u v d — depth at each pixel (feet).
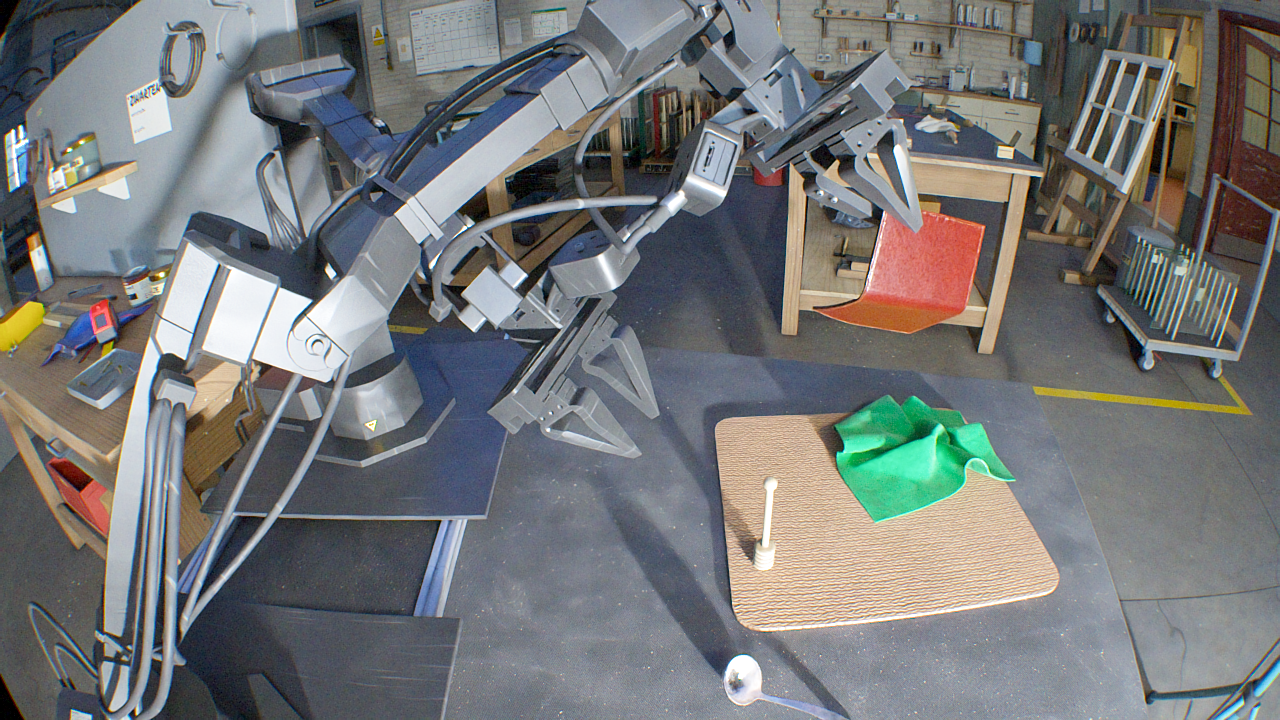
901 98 15.256
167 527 0.583
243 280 0.632
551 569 1.758
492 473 2.034
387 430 2.209
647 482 2.102
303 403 2.240
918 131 8.092
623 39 0.875
